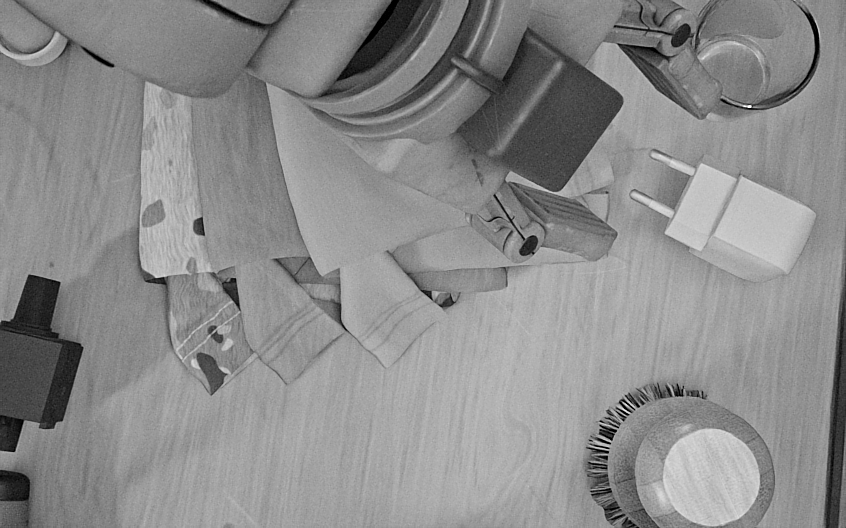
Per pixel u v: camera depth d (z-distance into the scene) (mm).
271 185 562
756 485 487
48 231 586
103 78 592
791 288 584
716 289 584
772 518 575
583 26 377
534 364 581
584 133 368
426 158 368
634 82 592
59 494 576
